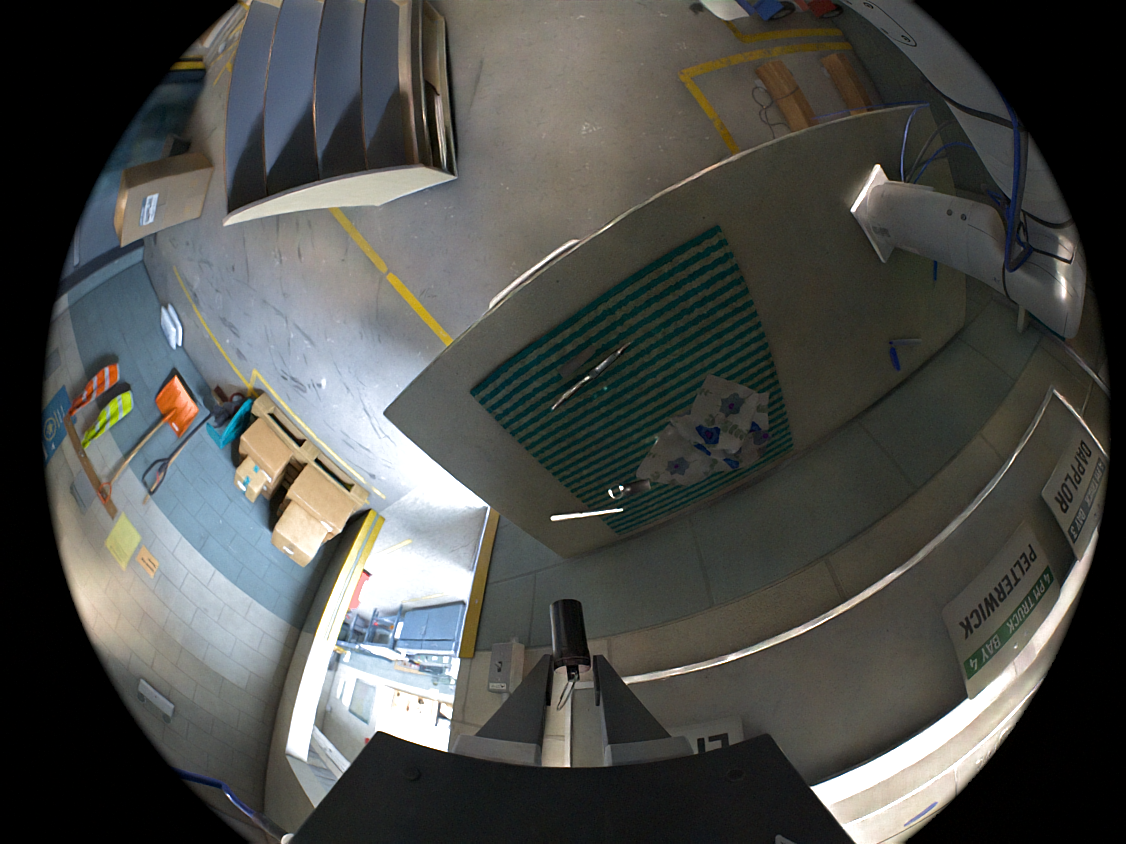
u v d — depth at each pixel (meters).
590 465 0.487
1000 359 0.188
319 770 0.970
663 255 0.311
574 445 0.464
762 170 0.238
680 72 0.667
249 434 1.361
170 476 0.890
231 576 1.133
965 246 0.096
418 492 2.048
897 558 0.250
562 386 0.406
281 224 0.927
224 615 0.898
